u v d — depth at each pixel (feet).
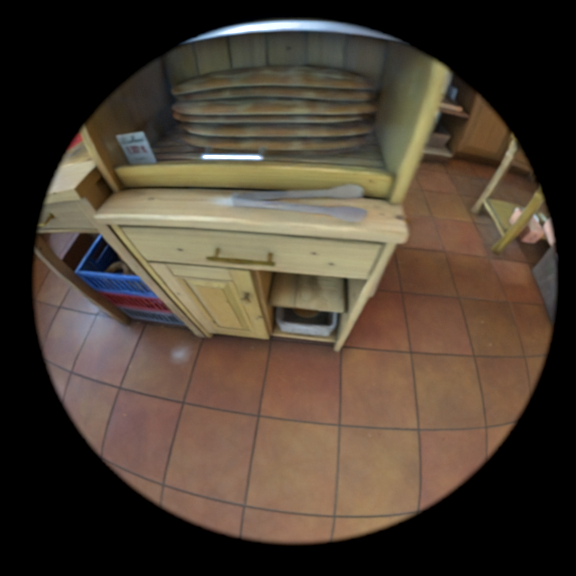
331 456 2.695
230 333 3.285
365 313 3.803
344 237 1.356
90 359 3.328
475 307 3.835
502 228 4.332
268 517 2.301
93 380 3.153
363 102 1.340
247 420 2.936
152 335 3.591
